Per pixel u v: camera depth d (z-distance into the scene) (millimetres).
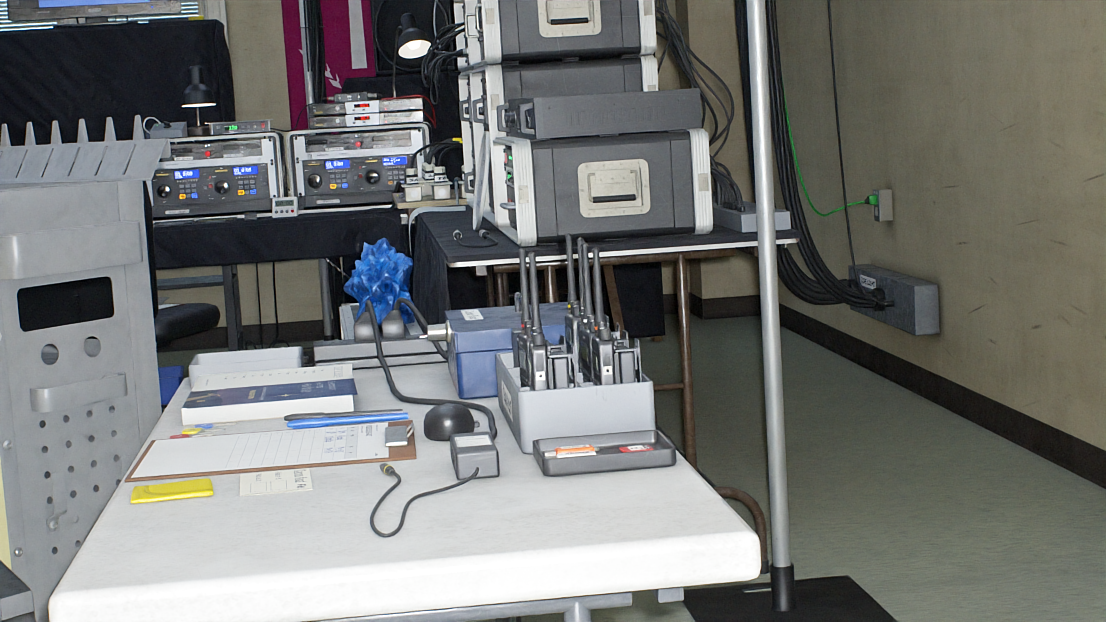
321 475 1882
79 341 2893
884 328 6615
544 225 3832
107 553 1598
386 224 6481
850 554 4207
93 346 3125
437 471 1867
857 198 6843
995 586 3875
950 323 5864
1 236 2736
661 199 3861
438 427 2026
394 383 2476
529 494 1732
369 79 7658
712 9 8445
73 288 5741
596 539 1542
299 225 6450
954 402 5874
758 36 3633
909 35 6067
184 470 1935
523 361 2014
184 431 2183
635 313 7908
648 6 4404
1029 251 5125
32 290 5785
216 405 2243
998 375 5453
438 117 7715
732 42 8475
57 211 2852
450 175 7765
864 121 6674
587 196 3852
